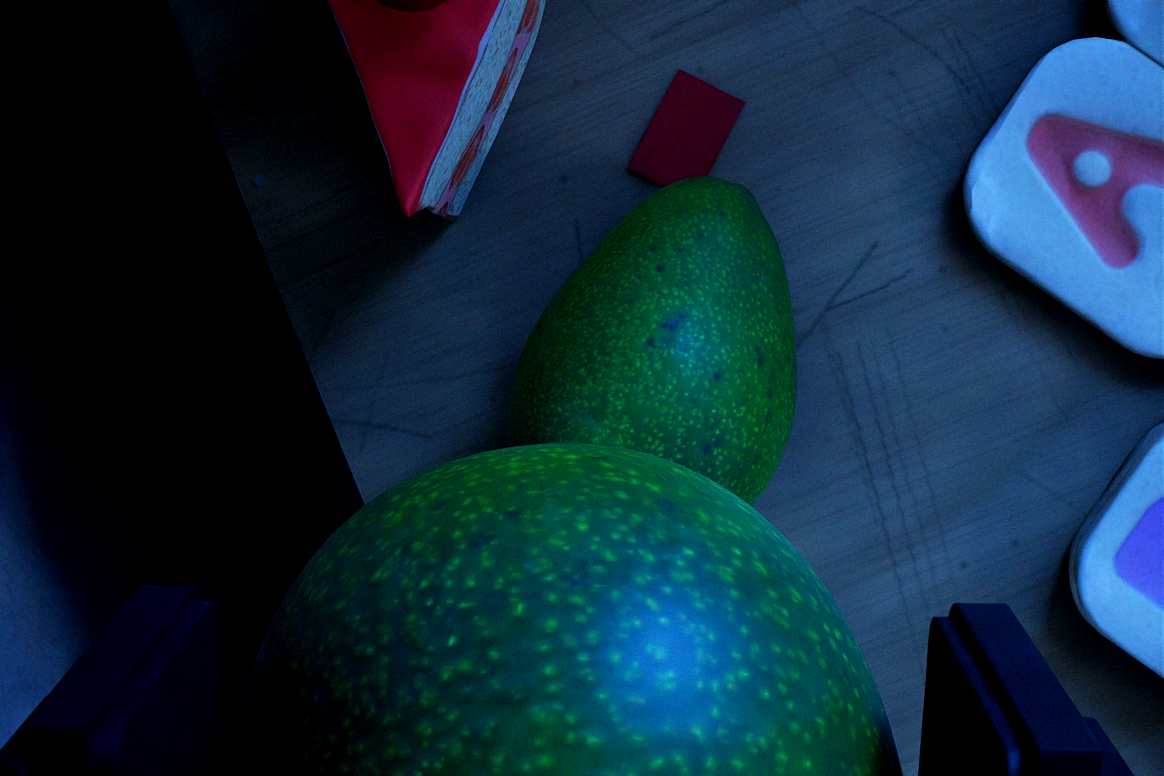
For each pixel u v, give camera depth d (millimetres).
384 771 152
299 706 161
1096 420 466
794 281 475
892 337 472
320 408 1060
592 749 149
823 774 156
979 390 470
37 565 638
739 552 165
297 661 164
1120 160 454
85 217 814
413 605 159
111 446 745
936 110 468
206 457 848
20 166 761
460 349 488
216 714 172
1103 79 452
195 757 163
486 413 488
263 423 949
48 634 625
